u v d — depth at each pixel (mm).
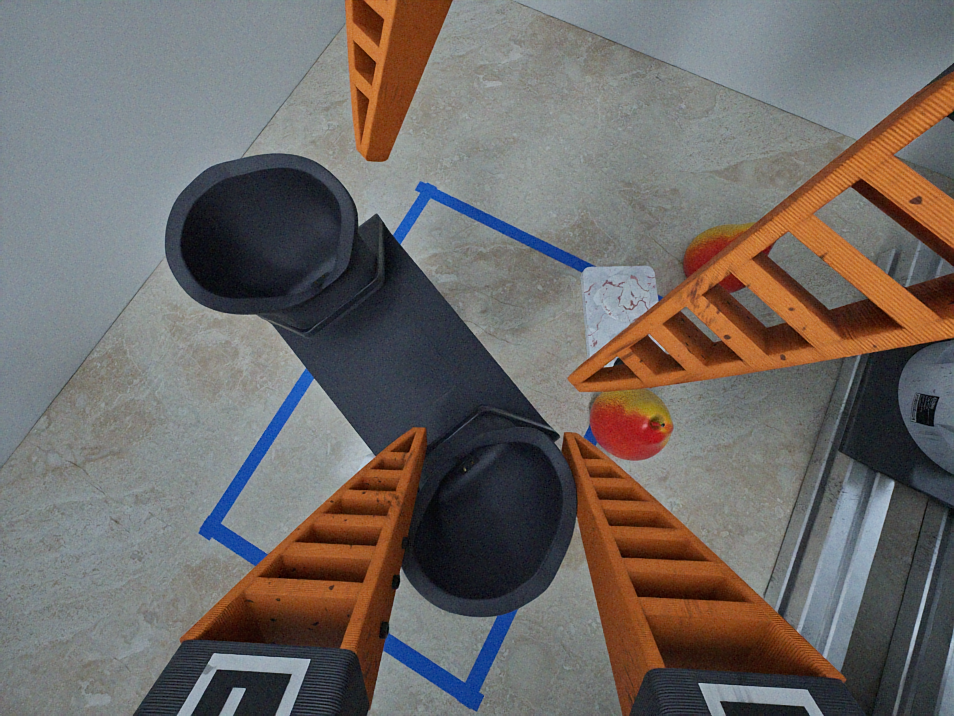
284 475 358
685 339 74
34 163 281
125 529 349
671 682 61
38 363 348
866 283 51
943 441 295
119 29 288
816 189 51
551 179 425
